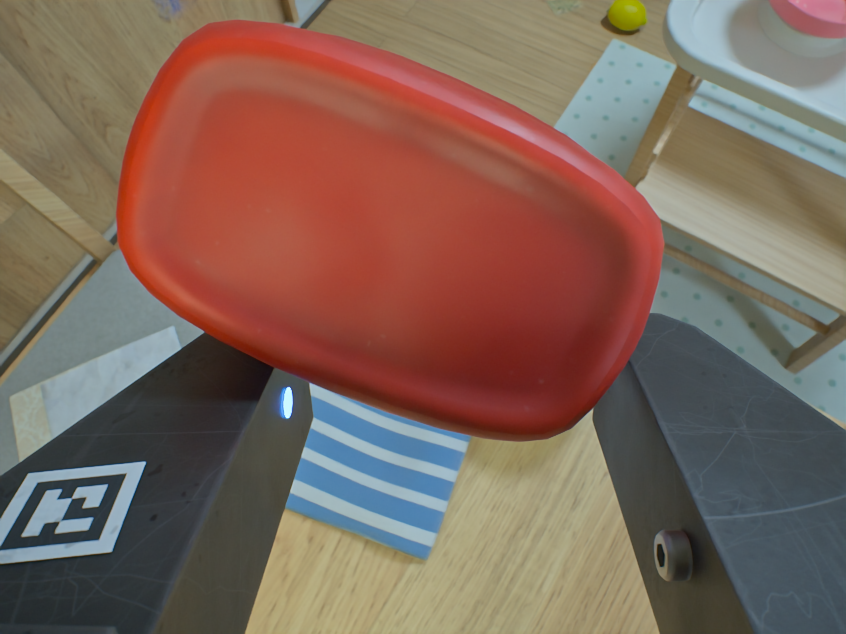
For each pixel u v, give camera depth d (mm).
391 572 457
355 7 1595
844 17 587
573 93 1469
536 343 88
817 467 78
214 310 87
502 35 1541
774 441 83
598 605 443
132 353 803
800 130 1406
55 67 1024
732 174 1049
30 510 73
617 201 82
